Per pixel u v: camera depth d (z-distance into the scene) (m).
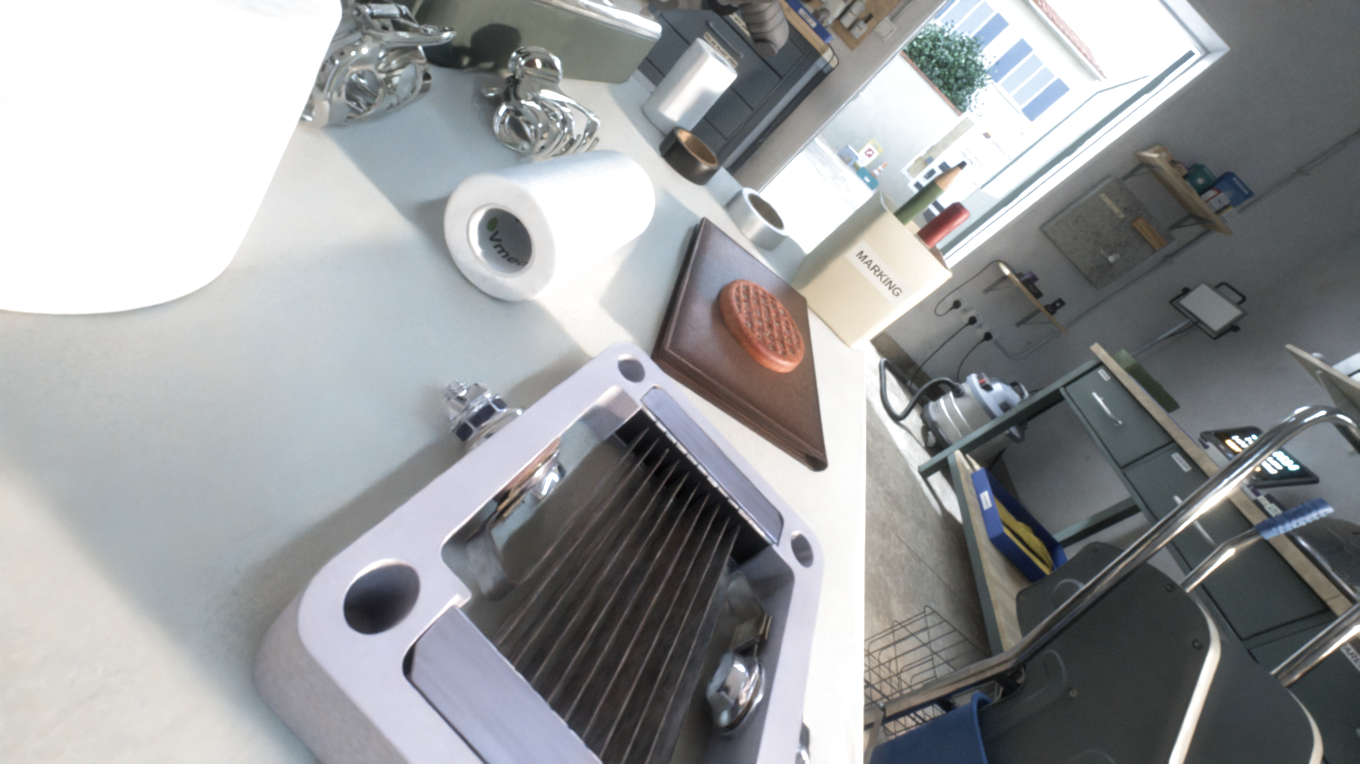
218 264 0.108
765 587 0.152
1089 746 0.569
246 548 0.088
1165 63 2.316
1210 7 1.977
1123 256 2.251
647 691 0.106
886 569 1.403
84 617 0.072
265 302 0.117
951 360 2.638
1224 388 2.001
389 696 0.074
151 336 0.099
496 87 0.238
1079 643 0.647
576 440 0.151
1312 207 2.090
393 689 0.074
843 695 0.157
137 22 0.067
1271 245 2.163
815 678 0.154
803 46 1.747
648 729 0.103
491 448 0.109
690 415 0.163
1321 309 1.948
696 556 0.146
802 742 0.119
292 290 0.123
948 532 1.821
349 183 0.156
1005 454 2.629
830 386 0.302
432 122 0.205
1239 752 0.619
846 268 0.349
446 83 0.232
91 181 0.077
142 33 0.068
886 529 1.542
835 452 0.254
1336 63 1.940
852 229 0.346
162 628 0.077
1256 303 2.185
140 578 0.078
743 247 0.331
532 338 0.166
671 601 0.122
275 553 0.090
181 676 0.075
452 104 0.224
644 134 0.371
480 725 0.079
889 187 8.472
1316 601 0.880
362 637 0.076
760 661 0.126
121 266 0.090
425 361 0.135
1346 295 1.916
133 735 0.069
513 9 0.241
